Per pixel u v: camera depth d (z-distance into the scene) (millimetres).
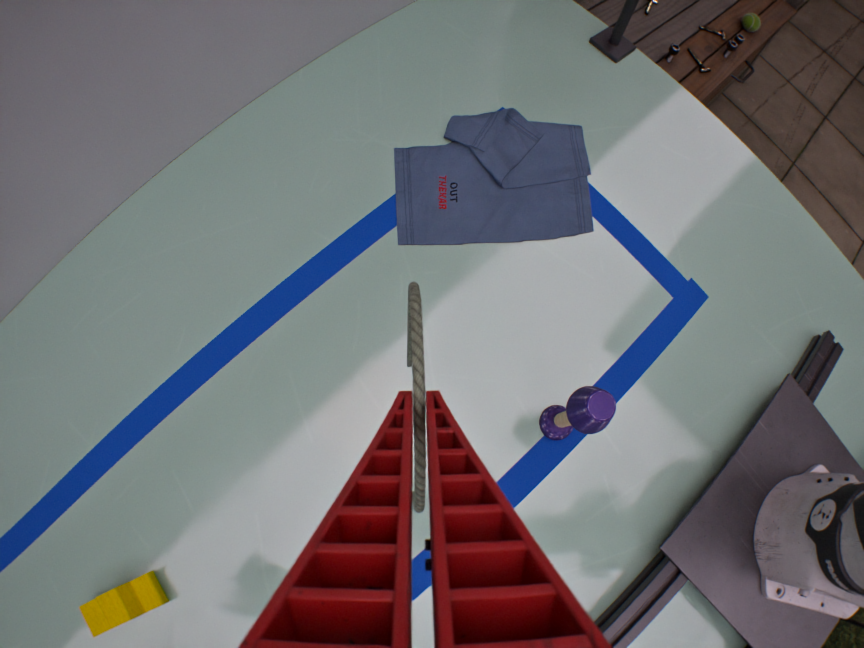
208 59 598
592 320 664
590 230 695
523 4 808
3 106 419
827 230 1742
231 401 617
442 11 793
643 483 614
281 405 619
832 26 2096
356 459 607
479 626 78
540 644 66
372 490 112
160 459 593
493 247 683
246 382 624
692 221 711
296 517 586
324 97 734
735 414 641
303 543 579
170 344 630
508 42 780
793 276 700
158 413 607
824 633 522
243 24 592
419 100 739
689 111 767
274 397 621
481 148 702
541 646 66
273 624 71
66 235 628
